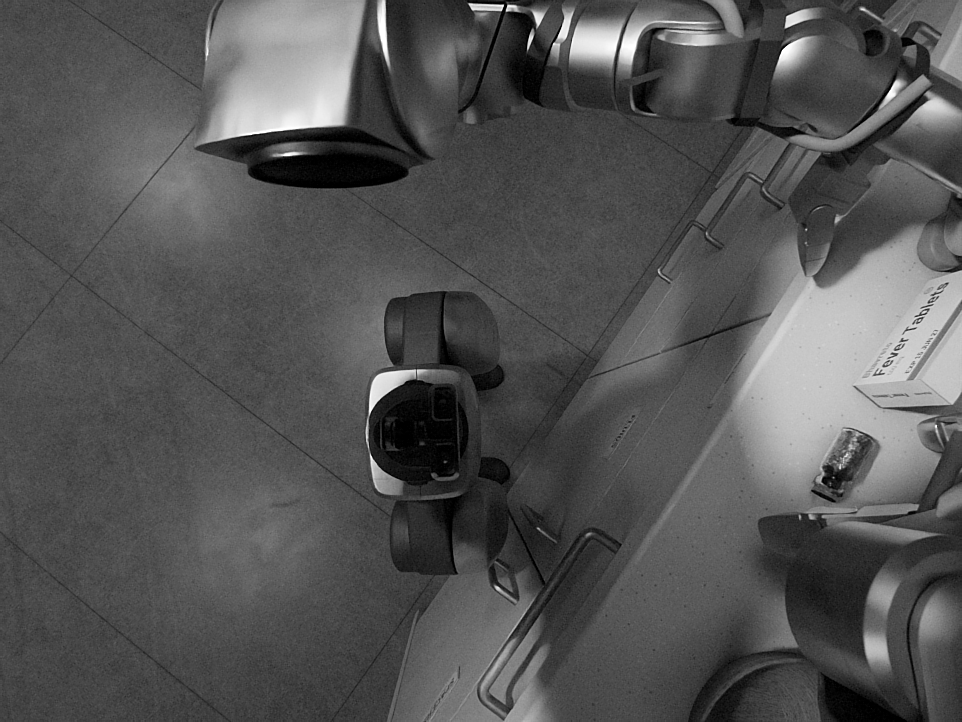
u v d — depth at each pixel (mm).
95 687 1169
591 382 1071
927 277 372
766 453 355
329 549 1211
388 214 1317
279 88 149
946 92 237
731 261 683
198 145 157
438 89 177
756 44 247
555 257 1303
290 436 1245
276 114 147
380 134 160
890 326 367
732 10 241
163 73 1368
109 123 1349
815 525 259
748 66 254
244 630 1187
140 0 1397
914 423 358
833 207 305
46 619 1188
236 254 1303
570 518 602
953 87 239
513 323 1282
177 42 1380
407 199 1322
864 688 147
